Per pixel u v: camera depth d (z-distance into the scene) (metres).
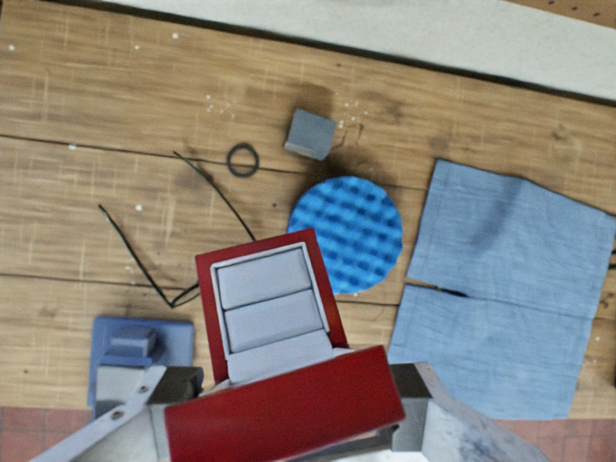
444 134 0.450
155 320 0.404
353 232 0.401
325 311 0.134
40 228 0.384
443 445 0.079
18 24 0.370
